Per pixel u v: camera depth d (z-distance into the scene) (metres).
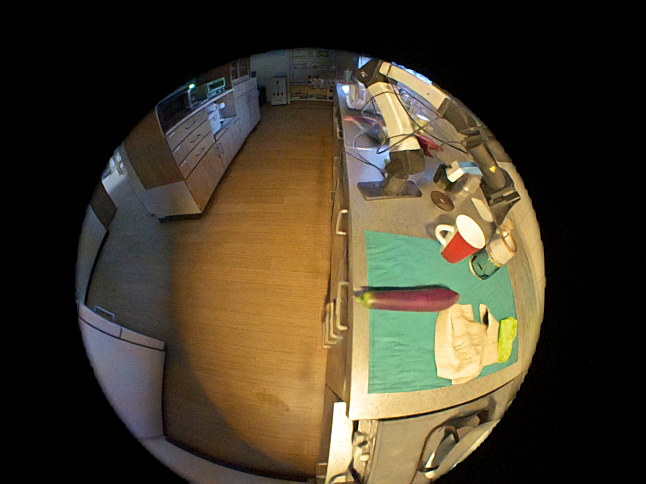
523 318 0.331
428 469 0.196
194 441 0.849
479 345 0.296
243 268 1.366
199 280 1.325
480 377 0.295
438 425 0.266
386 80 0.263
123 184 2.103
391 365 0.322
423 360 0.323
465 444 0.165
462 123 0.175
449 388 0.295
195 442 0.847
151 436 0.647
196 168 1.242
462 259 0.383
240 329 1.189
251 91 1.750
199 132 1.105
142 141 0.707
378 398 0.299
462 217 0.354
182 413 0.931
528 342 0.275
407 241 0.433
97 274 1.350
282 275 1.344
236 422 0.946
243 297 1.277
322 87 2.749
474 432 0.180
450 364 0.301
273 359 1.118
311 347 1.150
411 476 0.213
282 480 0.728
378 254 0.416
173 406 0.943
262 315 1.229
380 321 0.356
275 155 1.970
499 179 0.205
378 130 0.631
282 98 2.771
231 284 1.314
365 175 0.534
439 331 0.334
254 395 1.024
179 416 0.917
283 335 1.179
